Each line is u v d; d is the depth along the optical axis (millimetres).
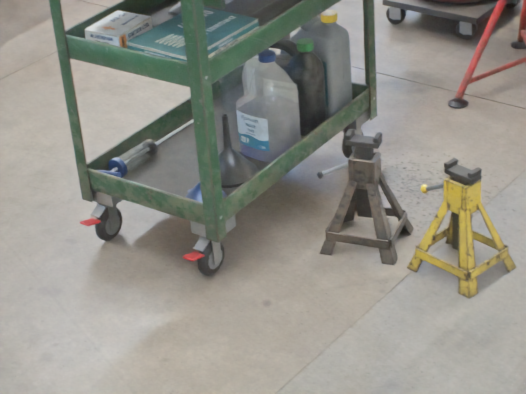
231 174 3291
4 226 3536
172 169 3402
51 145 3956
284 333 3000
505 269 3172
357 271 3211
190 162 3430
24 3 5087
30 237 3473
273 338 2986
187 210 3155
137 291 3202
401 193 3541
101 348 2999
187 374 2888
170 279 3240
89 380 2895
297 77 3432
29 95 4299
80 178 3342
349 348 2931
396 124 3916
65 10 4985
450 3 4472
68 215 3564
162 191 3184
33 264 3350
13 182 3760
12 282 3280
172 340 3008
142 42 3036
